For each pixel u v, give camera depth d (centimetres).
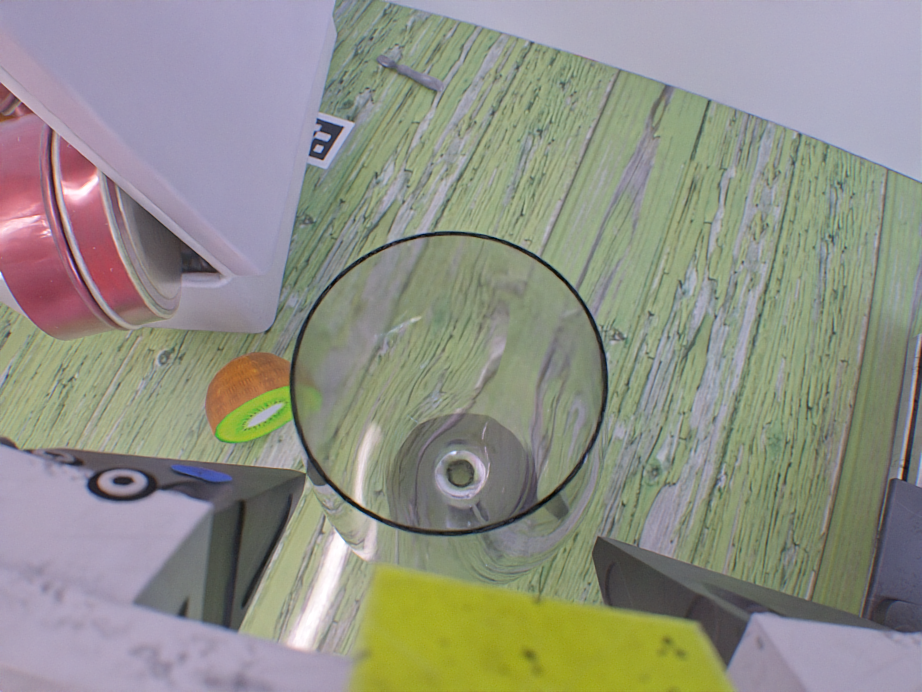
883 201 38.1
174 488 7.6
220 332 35.2
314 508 31.6
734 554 30.4
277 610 29.7
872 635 7.1
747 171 38.9
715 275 36.2
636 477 32.0
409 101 41.2
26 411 33.5
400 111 40.8
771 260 36.5
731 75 38.5
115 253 20.4
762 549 30.5
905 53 31.1
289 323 35.3
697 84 40.4
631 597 10.9
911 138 36.0
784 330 34.8
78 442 32.9
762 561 30.3
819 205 38.0
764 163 39.1
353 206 38.1
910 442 31.1
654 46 39.1
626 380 33.9
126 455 9.3
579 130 40.1
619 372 34.0
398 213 37.9
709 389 33.6
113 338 35.1
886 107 34.9
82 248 20.0
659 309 35.4
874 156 38.8
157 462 9.5
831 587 29.7
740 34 35.3
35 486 6.0
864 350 34.3
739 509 31.2
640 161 39.2
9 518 5.4
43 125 20.0
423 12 44.4
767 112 39.8
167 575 5.6
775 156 39.4
